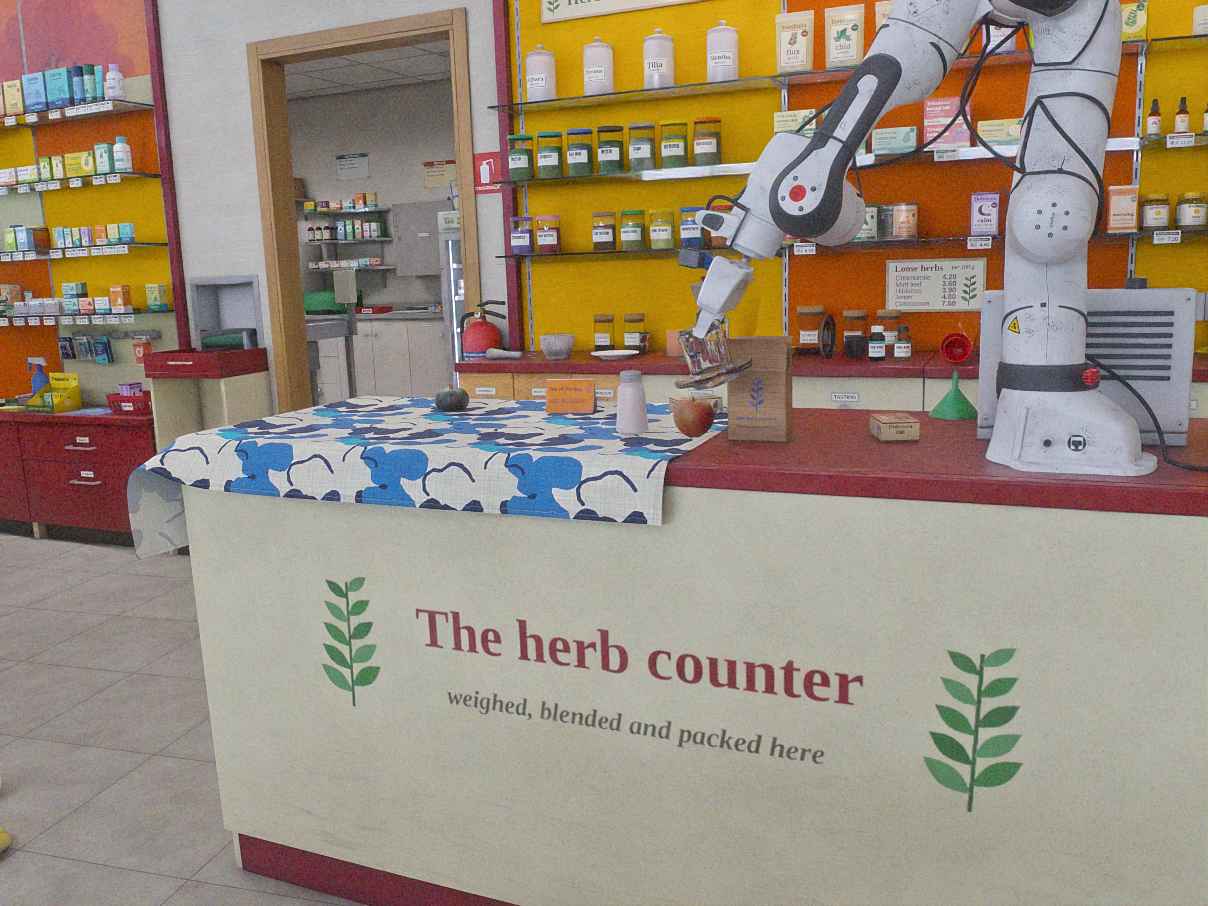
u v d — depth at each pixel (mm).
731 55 3150
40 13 4519
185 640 3376
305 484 1715
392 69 7258
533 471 1548
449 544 1661
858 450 1524
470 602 1666
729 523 1456
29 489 4722
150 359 4222
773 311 3400
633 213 3369
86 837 2180
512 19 3576
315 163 8339
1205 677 1238
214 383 4479
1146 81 2837
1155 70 2822
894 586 1376
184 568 4224
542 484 1538
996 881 1396
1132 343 1461
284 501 1787
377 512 1708
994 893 1400
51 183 4323
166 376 4203
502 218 3768
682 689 1538
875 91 1281
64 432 4547
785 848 1519
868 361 2989
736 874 1561
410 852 1827
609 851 1649
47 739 2662
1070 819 1338
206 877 2023
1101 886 1338
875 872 1467
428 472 1622
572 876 1689
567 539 1569
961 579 1338
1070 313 1324
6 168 4792
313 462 1714
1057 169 1251
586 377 3258
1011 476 1311
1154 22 2800
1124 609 1262
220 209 4299
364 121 8074
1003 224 3062
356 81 7655
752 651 1479
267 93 4104
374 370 7829
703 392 3105
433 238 7710
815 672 1446
